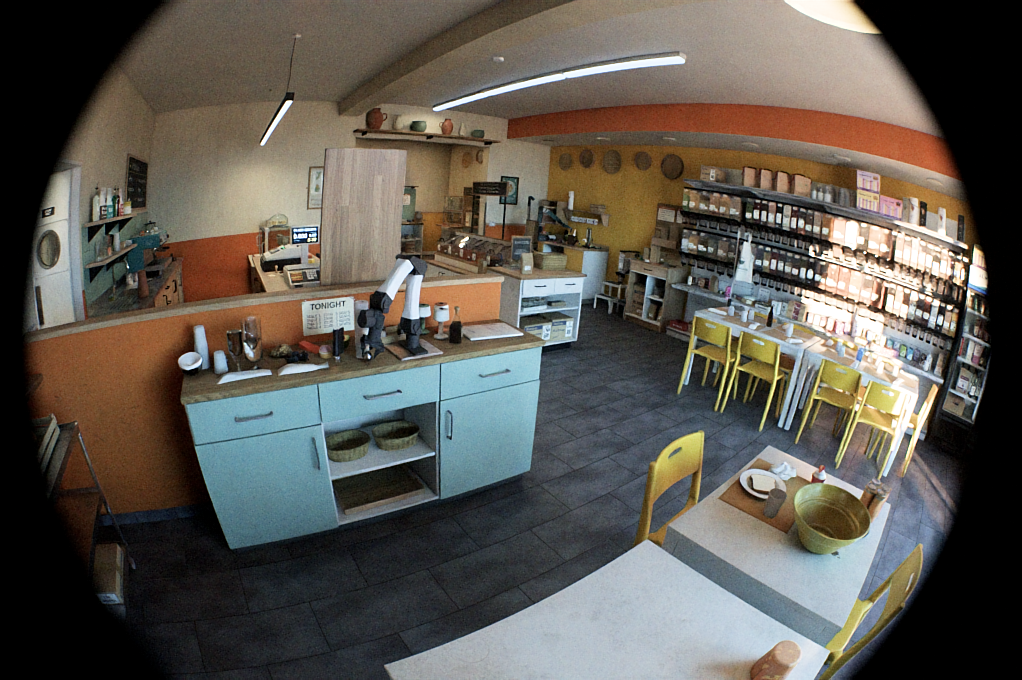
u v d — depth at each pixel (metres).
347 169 2.006
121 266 3.182
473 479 2.364
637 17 2.368
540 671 0.723
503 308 4.718
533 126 6.838
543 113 6.552
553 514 2.355
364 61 3.753
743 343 3.417
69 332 1.229
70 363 1.264
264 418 1.568
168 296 3.668
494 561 1.975
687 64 3.133
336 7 2.287
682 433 3.301
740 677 0.634
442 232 10.951
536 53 3.539
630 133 5.466
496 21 2.468
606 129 5.622
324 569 1.763
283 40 2.757
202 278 5.228
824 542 0.904
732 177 5.122
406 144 10.315
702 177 5.106
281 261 3.742
